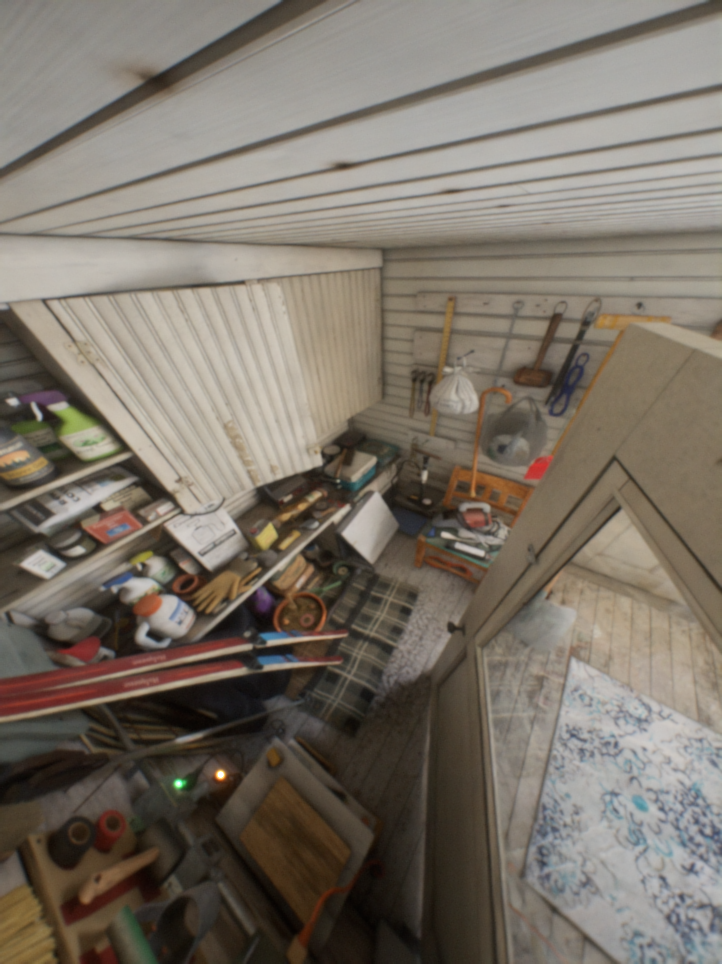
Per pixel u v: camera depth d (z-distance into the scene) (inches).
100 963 15.91
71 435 29.99
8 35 3.58
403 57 4.14
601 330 43.04
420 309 54.10
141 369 29.76
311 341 47.78
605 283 39.64
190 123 5.85
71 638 42.30
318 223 19.82
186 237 26.32
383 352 65.15
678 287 36.47
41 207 12.93
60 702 21.53
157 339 28.90
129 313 26.71
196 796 32.94
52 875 17.83
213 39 3.71
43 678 23.06
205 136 6.44
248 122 5.87
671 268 35.80
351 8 3.33
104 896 18.83
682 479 7.99
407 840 44.03
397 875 41.58
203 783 34.15
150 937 18.03
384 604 73.55
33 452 28.41
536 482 66.03
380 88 4.85
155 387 31.36
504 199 13.71
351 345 56.04
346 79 4.59
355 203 13.73
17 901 14.84
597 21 3.59
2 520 35.42
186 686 42.15
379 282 55.02
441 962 27.86
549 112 5.75
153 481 44.61
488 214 17.79
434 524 72.72
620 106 5.62
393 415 75.86
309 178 9.74
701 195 13.55
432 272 49.79
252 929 23.12
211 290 28.73
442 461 77.26
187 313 28.87
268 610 66.18
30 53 3.88
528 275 43.37
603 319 37.97
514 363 51.56
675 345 8.76
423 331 56.49
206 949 21.25
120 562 49.09
